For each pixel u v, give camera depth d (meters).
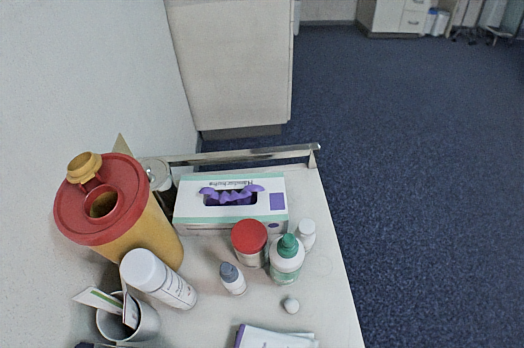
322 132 1.647
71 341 0.277
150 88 0.847
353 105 1.847
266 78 1.343
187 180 0.532
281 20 1.135
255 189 0.487
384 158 1.465
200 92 1.357
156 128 0.879
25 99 0.297
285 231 0.497
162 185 0.470
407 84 2.052
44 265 0.282
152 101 0.860
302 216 0.534
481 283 0.853
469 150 1.468
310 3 2.847
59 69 0.381
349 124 1.696
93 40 0.495
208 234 0.494
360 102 1.872
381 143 1.557
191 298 0.376
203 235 0.497
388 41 2.709
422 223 1.131
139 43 0.761
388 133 1.621
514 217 1.066
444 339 0.713
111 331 0.299
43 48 0.336
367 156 1.483
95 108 0.500
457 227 1.086
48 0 0.338
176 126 1.137
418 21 2.586
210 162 0.576
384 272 0.974
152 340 0.340
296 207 0.551
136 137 0.705
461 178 1.310
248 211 0.476
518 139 1.508
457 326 0.740
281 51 1.244
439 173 1.352
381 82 2.073
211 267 0.452
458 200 1.203
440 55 2.492
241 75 1.314
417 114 1.756
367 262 1.017
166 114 1.007
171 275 0.310
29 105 0.305
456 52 2.573
